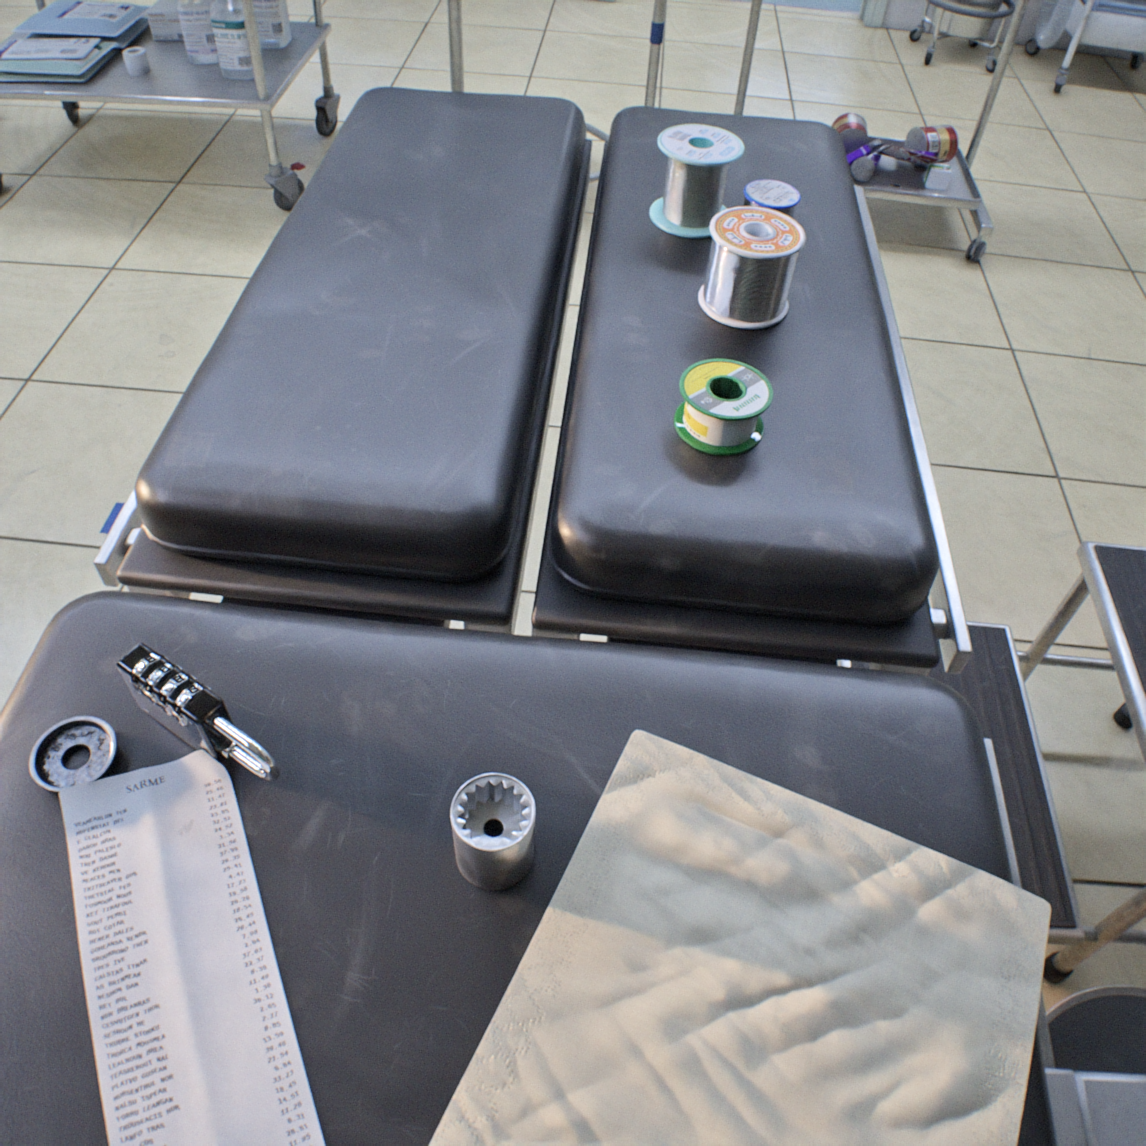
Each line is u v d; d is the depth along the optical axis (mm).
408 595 565
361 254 721
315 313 670
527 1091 347
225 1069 349
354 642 485
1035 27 3385
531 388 638
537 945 384
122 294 2110
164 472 556
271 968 375
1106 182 2705
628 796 429
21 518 1651
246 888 397
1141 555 1186
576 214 868
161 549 581
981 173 2688
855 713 465
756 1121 343
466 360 640
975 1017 372
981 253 2324
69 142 2598
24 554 1597
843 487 571
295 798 426
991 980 381
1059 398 2001
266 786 430
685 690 470
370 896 397
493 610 561
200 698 412
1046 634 1312
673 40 3250
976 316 2192
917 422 715
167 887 394
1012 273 2329
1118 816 1353
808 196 812
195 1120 336
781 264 643
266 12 2267
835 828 422
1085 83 3221
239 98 2135
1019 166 2735
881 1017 370
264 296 680
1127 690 1064
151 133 2643
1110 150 2857
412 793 430
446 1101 346
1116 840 1328
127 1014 359
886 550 538
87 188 2426
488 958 381
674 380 636
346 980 374
